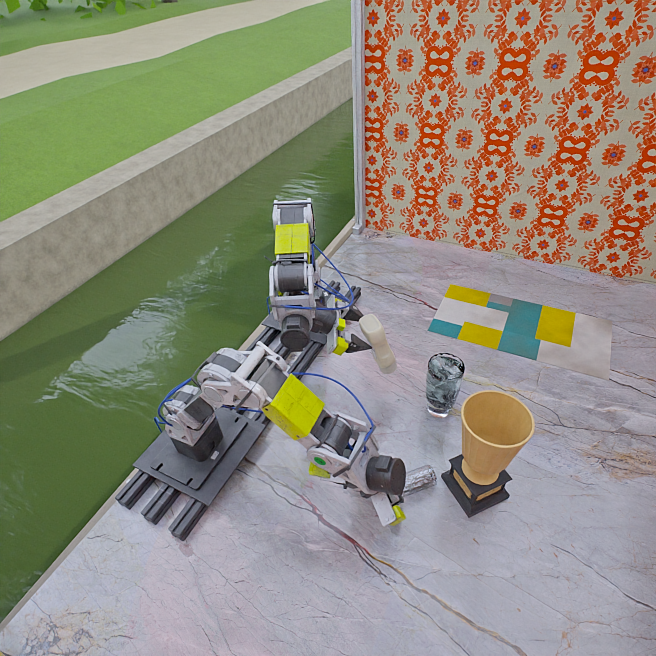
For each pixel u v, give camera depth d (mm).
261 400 634
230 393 659
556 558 768
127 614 742
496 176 1329
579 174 1223
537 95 1153
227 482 913
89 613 747
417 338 1201
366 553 793
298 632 709
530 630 693
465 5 1103
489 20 1100
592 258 1351
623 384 1043
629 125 1103
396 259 1495
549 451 923
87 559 813
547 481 874
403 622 710
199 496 855
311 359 1148
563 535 796
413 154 1404
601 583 736
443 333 1208
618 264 1327
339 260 1511
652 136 1096
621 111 1093
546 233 1368
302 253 848
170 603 751
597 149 1167
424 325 1239
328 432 673
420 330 1224
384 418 1010
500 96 1193
